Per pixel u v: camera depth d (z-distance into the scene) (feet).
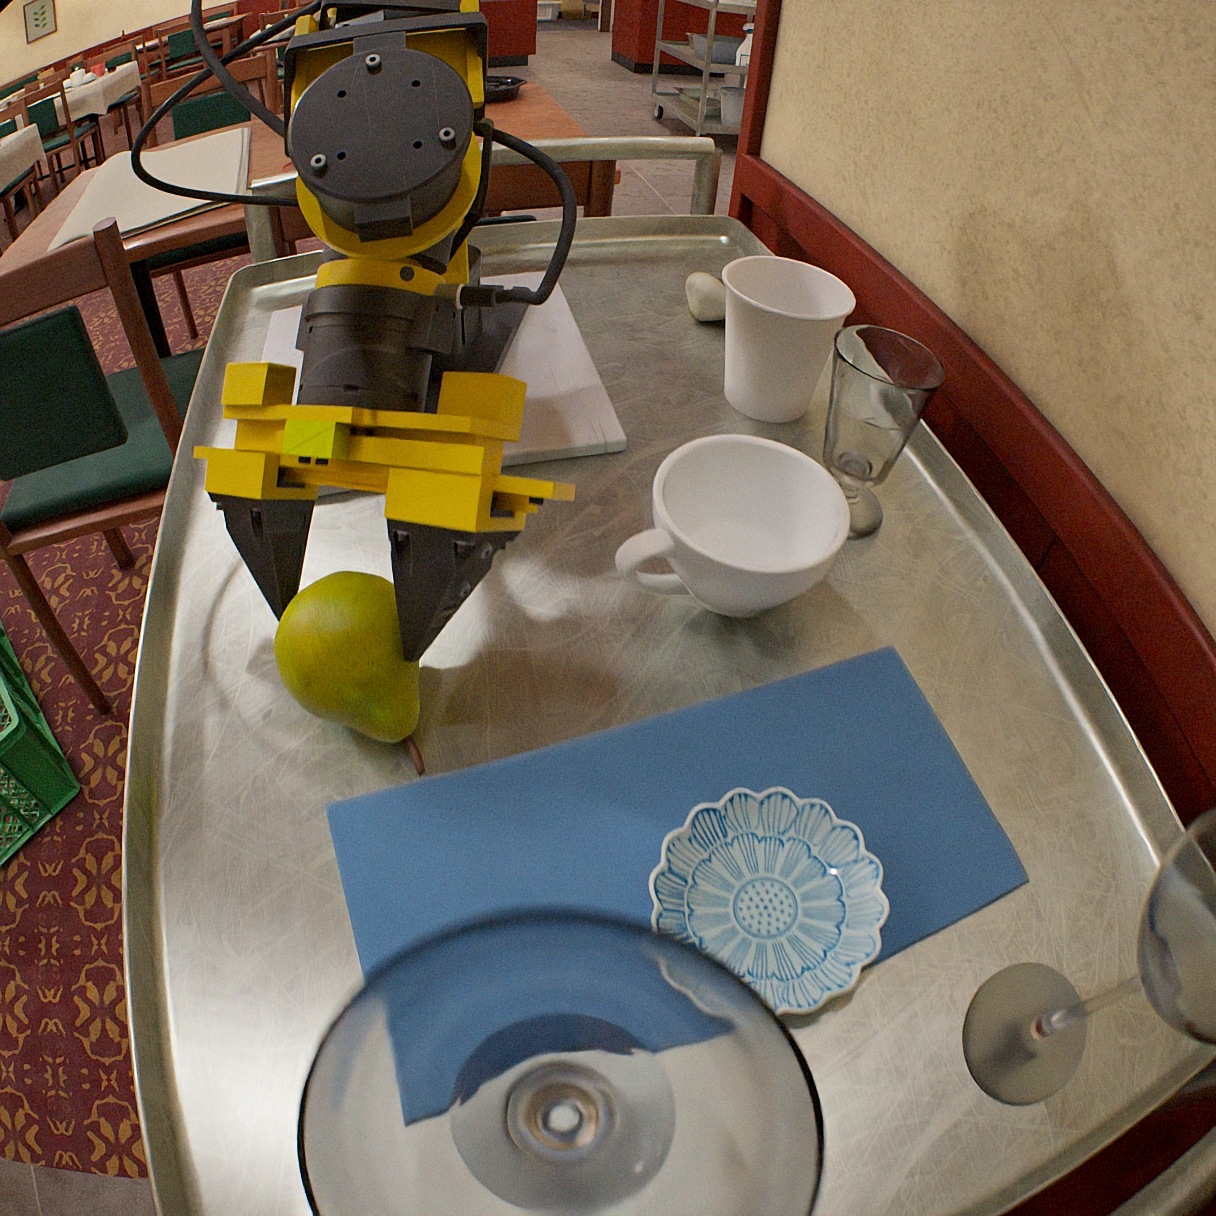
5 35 13.025
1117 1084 0.814
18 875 3.335
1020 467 1.484
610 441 1.571
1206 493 1.038
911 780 1.146
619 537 1.446
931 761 1.166
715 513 1.412
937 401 1.803
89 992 3.016
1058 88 1.057
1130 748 1.130
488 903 0.994
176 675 1.187
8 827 3.489
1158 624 1.159
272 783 1.084
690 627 1.323
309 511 1.140
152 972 0.854
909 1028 0.904
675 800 1.111
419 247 0.845
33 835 3.514
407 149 0.670
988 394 1.534
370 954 0.927
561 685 1.234
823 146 1.970
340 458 0.952
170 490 1.353
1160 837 1.055
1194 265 0.921
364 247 0.825
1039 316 1.364
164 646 1.210
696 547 1.161
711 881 1.005
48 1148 2.365
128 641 4.467
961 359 1.596
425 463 0.923
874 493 1.581
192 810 1.038
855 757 1.170
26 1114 2.448
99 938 3.224
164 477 3.273
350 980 0.911
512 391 0.992
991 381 1.512
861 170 1.830
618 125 12.065
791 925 0.970
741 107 10.568
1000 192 1.350
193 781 1.069
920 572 1.445
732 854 1.030
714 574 1.173
